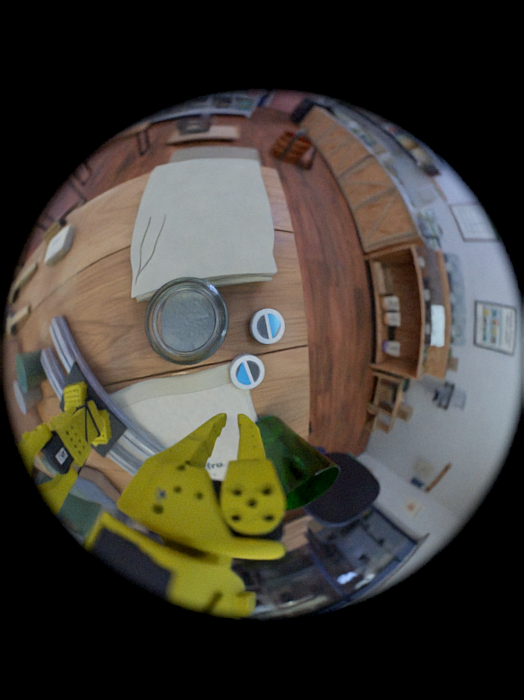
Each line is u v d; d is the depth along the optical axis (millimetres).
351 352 1391
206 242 139
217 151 489
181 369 198
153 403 185
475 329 391
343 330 1299
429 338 816
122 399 164
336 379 1377
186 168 88
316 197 950
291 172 797
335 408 1465
